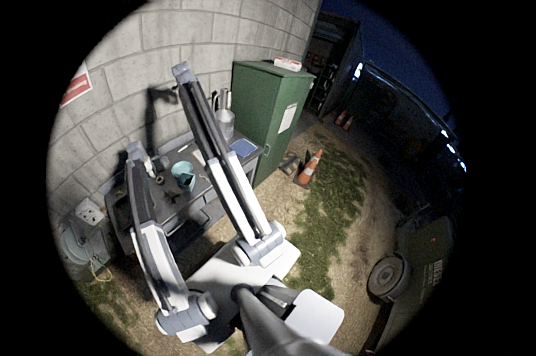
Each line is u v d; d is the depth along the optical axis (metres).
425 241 0.888
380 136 4.554
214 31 0.574
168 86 0.661
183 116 0.909
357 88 4.151
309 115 3.762
